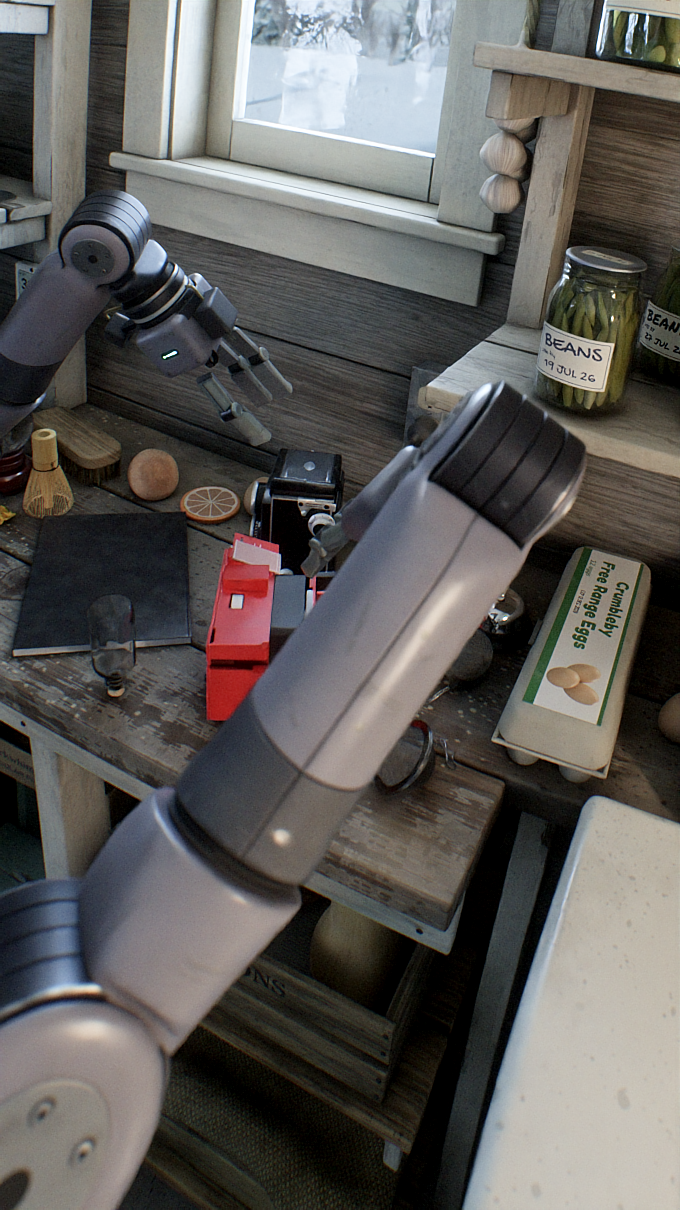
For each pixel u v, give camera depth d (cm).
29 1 92.6
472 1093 89.2
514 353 77.4
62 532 87.9
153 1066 26.4
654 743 74.2
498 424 37.4
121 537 89.3
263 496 85.8
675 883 54.0
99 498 97.2
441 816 63.2
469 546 35.9
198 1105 87.8
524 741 67.5
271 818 29.8
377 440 106.7
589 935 49.5
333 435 108.9
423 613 34.0
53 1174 24.4
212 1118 87.1
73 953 27.2
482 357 75.1
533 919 84.6
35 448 89.5
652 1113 40.6
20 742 108.7
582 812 60.0
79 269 64.8
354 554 36.5
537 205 82.0
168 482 99.3
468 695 77.1
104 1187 25.2
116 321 75.0
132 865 28.4
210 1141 90.4
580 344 63.9
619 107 86.2
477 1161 38.4
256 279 107.0
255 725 31.7
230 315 72.9
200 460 110.2
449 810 63.9
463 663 76.3
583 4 75.7
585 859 55.1
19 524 89.1
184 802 30.3
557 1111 40.1
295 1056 78.4
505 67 58.7
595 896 52.3
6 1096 23.8
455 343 99.5
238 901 28.3
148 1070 26.2
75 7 99.4
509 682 79.7
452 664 80.6
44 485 91.4
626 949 48.9
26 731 73.6
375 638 33.2
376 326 102.6
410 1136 73.8
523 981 125.3
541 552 102.8
